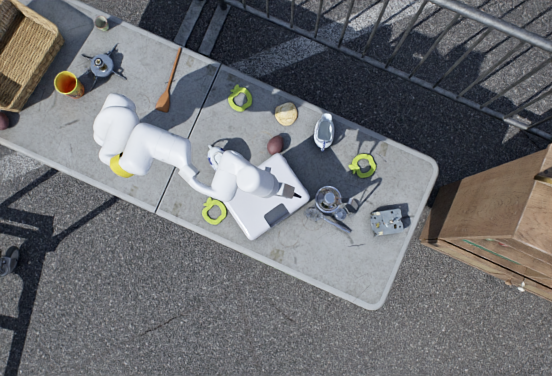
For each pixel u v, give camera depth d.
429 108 3.380
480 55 3.401
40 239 3.318
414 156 2.617
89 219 3.327
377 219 2.549
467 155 3.365
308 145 2.616
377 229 2.546
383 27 3.407
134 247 3.319
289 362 3.287
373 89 3.384
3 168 3.341
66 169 2.602
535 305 3.316
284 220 2.595
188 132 2.616
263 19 3.271
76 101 2.620
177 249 3.321
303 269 2.583
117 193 2.597
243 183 1.931
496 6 3.420
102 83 2.626
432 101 3.383
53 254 3.314
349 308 3.308
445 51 3.401
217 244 3.324
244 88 2.620
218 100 2.625
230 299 3.306
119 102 2.198
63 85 2.577
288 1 3.412
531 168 2.077
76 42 2.637
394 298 3.313
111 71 2.606
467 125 3.376
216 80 2.631
